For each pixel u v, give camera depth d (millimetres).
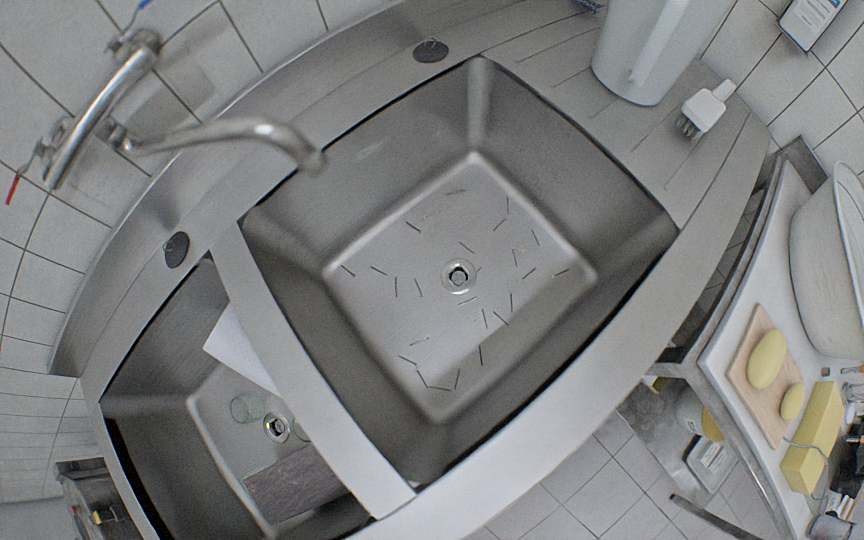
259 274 359
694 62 493
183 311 403
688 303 338
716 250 358
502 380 573
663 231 397
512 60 463
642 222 438
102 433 271
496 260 670
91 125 139
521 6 518
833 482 194
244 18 253
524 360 582
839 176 260
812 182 380
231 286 355
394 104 445
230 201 392
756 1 263
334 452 299
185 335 443
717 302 361
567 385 318
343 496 518
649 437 861
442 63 456
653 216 408
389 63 461
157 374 427
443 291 653
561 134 465
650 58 290
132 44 151
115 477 246
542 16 507
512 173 689
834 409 217
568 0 536
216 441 549
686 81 467
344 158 465
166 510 289
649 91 397
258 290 353
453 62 457
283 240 495
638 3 273
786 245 358
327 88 433
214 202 394
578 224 604
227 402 580
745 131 431
